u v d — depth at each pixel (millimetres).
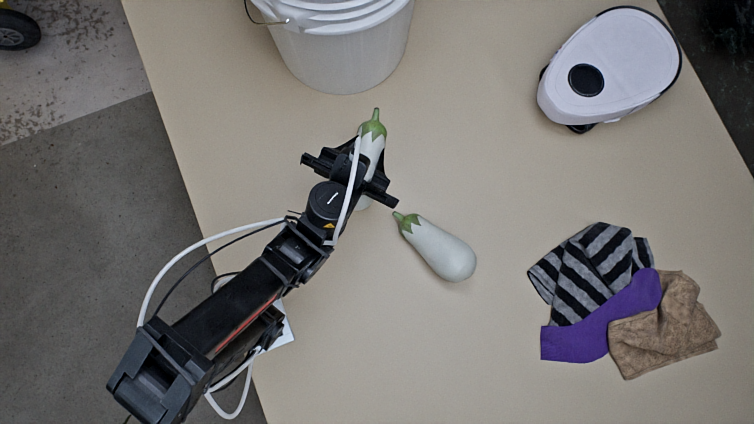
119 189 1740
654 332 923
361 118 1036
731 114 1003
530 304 971
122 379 589
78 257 1701
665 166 1016
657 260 984
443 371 951
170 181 1744
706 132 1027
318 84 1005
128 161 1757
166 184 1742
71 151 1764
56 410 1620
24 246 1709
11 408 1622
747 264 982
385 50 913
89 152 1763
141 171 1751
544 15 1072
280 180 1015
